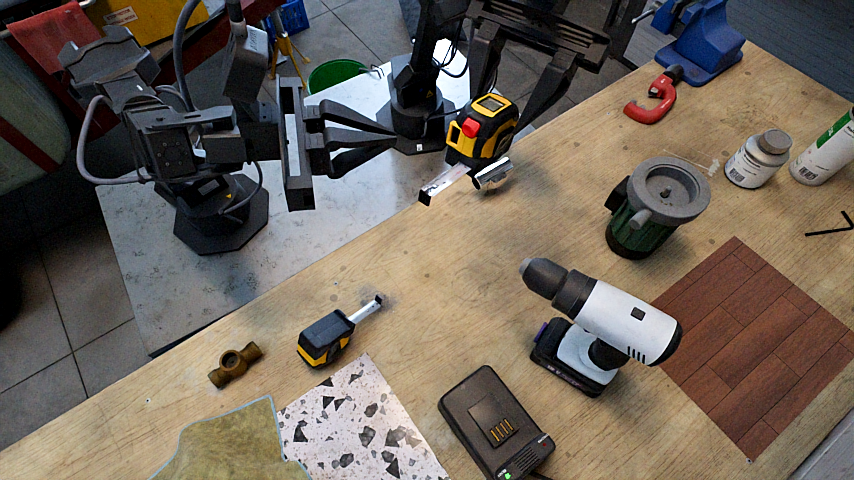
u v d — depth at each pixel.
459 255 0.804
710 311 0.741
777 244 0.799
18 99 1.233
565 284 0.533
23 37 1.100
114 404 0.694
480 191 0.869
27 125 1.271
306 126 0.439
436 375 0.703
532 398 0.683
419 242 0.818
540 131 0.939
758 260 0.783
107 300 1.760
